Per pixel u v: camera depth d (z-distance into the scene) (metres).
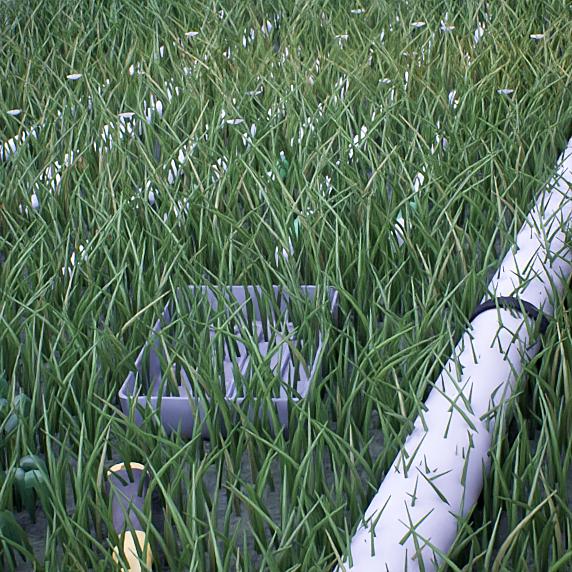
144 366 1.174
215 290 1.227
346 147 1.588
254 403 1.097
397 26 2.078
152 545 0.938
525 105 1.844
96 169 1.638
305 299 1.231
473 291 1.215
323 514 0.981
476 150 1.505
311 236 1.294
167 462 0.970
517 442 0.958
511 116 1.527
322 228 1.304
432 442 0.991
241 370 1.237
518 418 1.064
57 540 1.028
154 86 1.875
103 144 1.610
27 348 1.176
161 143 1.657
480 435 1.014
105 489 1.027
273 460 1.106
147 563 0.949
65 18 2.278
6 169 1.670
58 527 0.981
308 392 1.119
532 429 1.104
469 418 1.023
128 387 1.156
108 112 1.734
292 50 1.992
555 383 1.163
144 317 1.240
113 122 1.677
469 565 0.866
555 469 1.047
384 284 1.387
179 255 1.307
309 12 2.083
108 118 1.669
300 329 1.214
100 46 2.047
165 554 0.934
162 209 1.475
